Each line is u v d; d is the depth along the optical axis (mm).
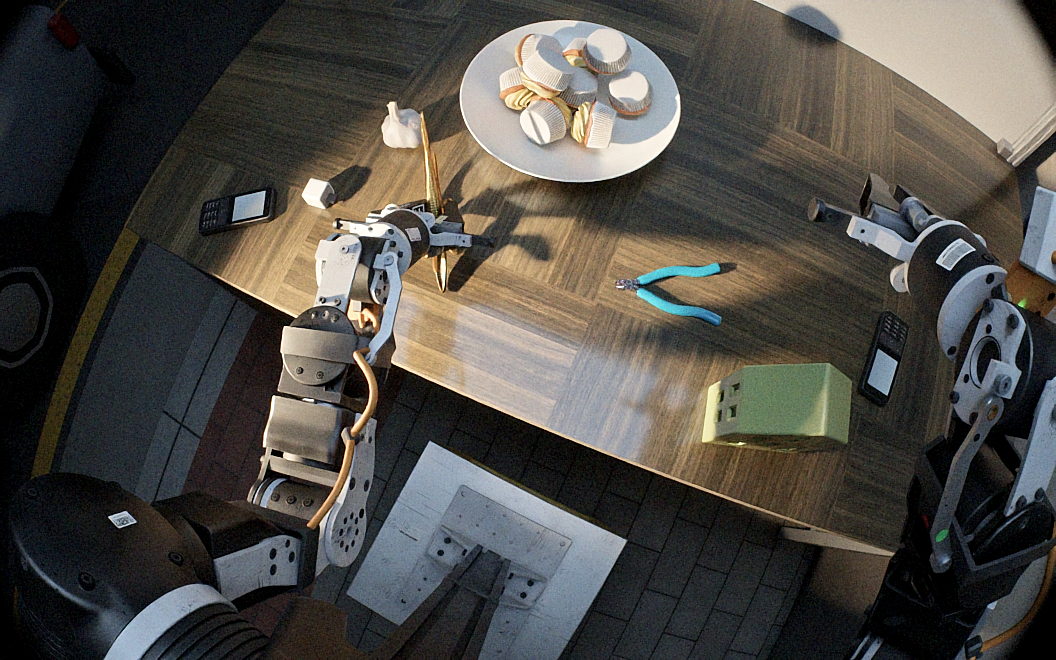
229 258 648
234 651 161
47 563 131
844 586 992
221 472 1330
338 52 743
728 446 564
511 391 590
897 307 600
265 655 163
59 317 1409
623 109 651
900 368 578
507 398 588
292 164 684
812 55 725
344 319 398
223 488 1317
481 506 841
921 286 220
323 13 776
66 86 1145
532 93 635
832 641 907
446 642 340
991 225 633
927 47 624
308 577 325
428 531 841
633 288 610
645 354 596
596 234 638
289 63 743
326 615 233
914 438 551
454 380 595
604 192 654
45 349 1367
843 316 600
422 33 745
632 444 569
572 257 631
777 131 678
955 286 189
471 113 652
